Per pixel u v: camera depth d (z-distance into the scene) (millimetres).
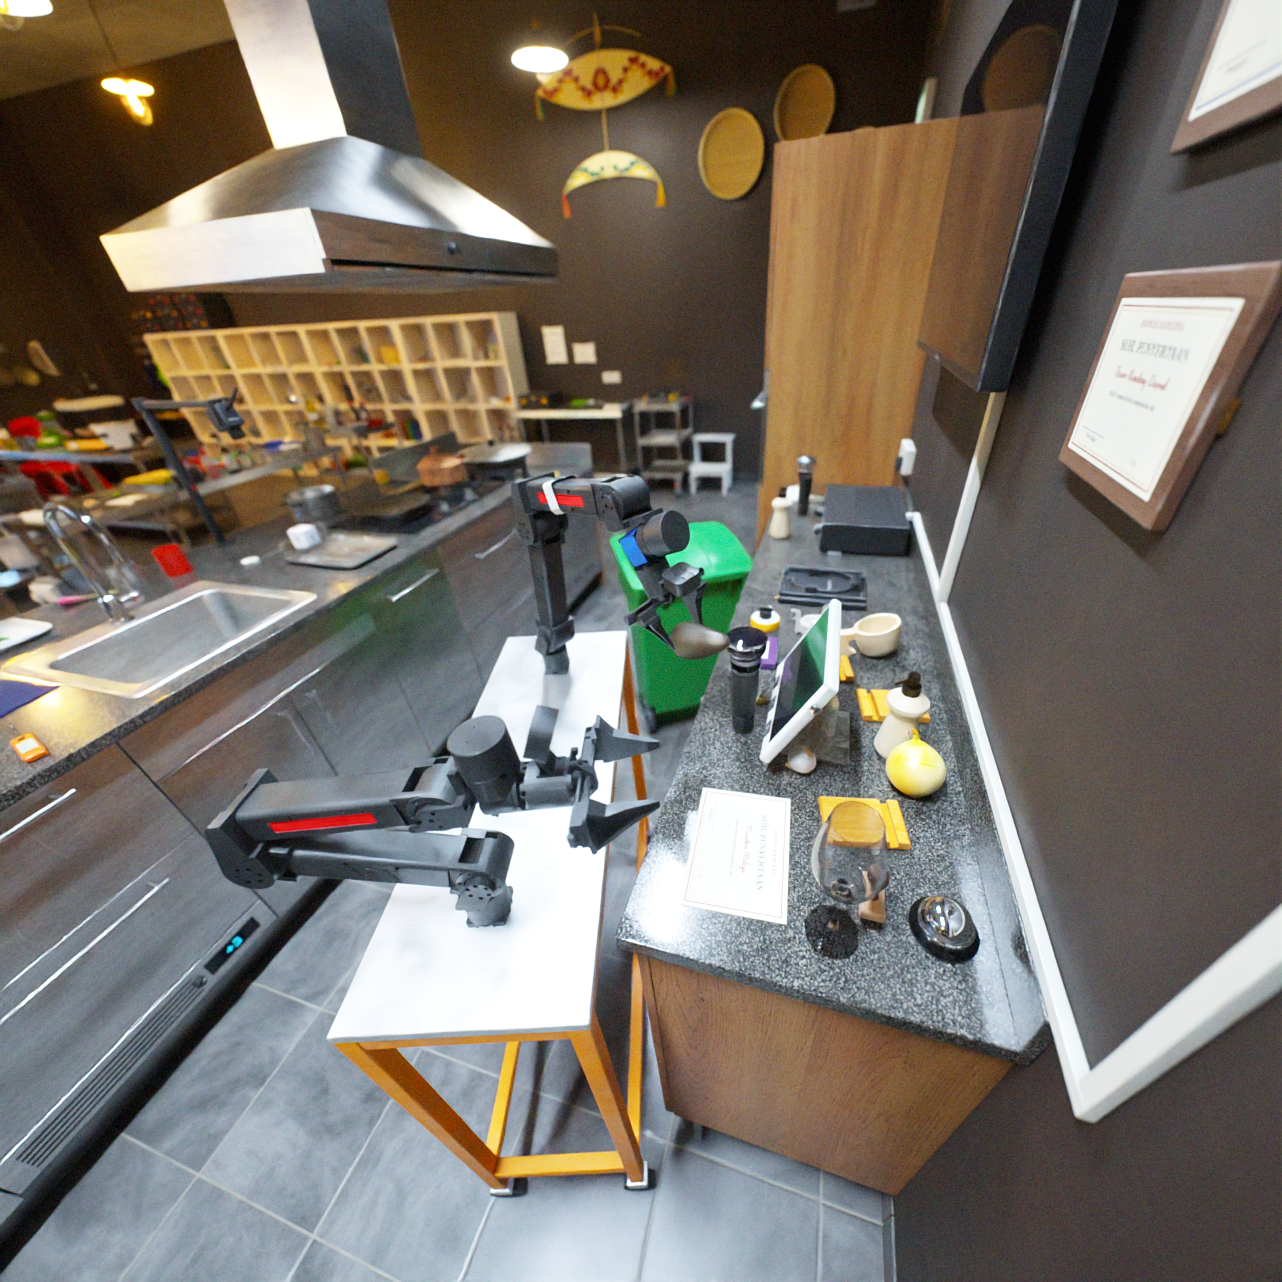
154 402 1699
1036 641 677
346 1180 1143
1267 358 362
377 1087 1280
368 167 1703
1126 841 450
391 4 4101
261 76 1696
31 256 5906
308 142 1755
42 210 5836
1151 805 424
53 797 1015
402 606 1841
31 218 5765
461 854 648
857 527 1577
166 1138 1218
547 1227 1069
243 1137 1213
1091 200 673
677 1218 1071
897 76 3567
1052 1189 496
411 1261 1040
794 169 1699
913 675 826
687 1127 1189
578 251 4685
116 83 3495
